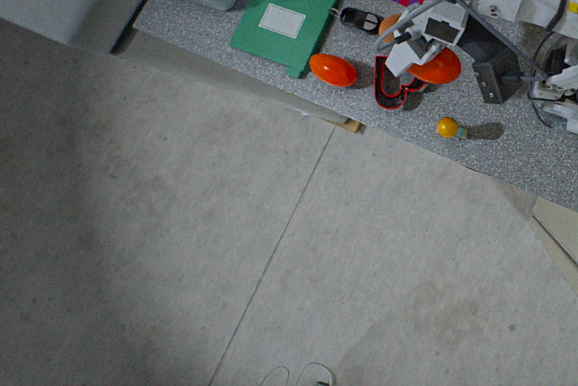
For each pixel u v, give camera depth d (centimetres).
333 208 128.5
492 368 119.3
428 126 41.0
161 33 43.2
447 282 124.0
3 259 126.4
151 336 121.7
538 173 40.0
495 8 16.4
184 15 43.6
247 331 121.8
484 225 127.1
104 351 121.0
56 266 125.9
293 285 124.2
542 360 119.6
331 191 129.6
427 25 19.6
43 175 131.3
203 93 136.2
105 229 127.9
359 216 128.0
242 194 129.6
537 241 126.1
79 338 121.8
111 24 46.8
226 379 119.3
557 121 39.4
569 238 68.2
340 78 38.1
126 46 49.8
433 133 40.9
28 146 133.2
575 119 39.5
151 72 137.8
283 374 119.4
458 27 18.9
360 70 42.3
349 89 41.9
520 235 126.4
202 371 119.8
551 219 89.6
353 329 121.6
